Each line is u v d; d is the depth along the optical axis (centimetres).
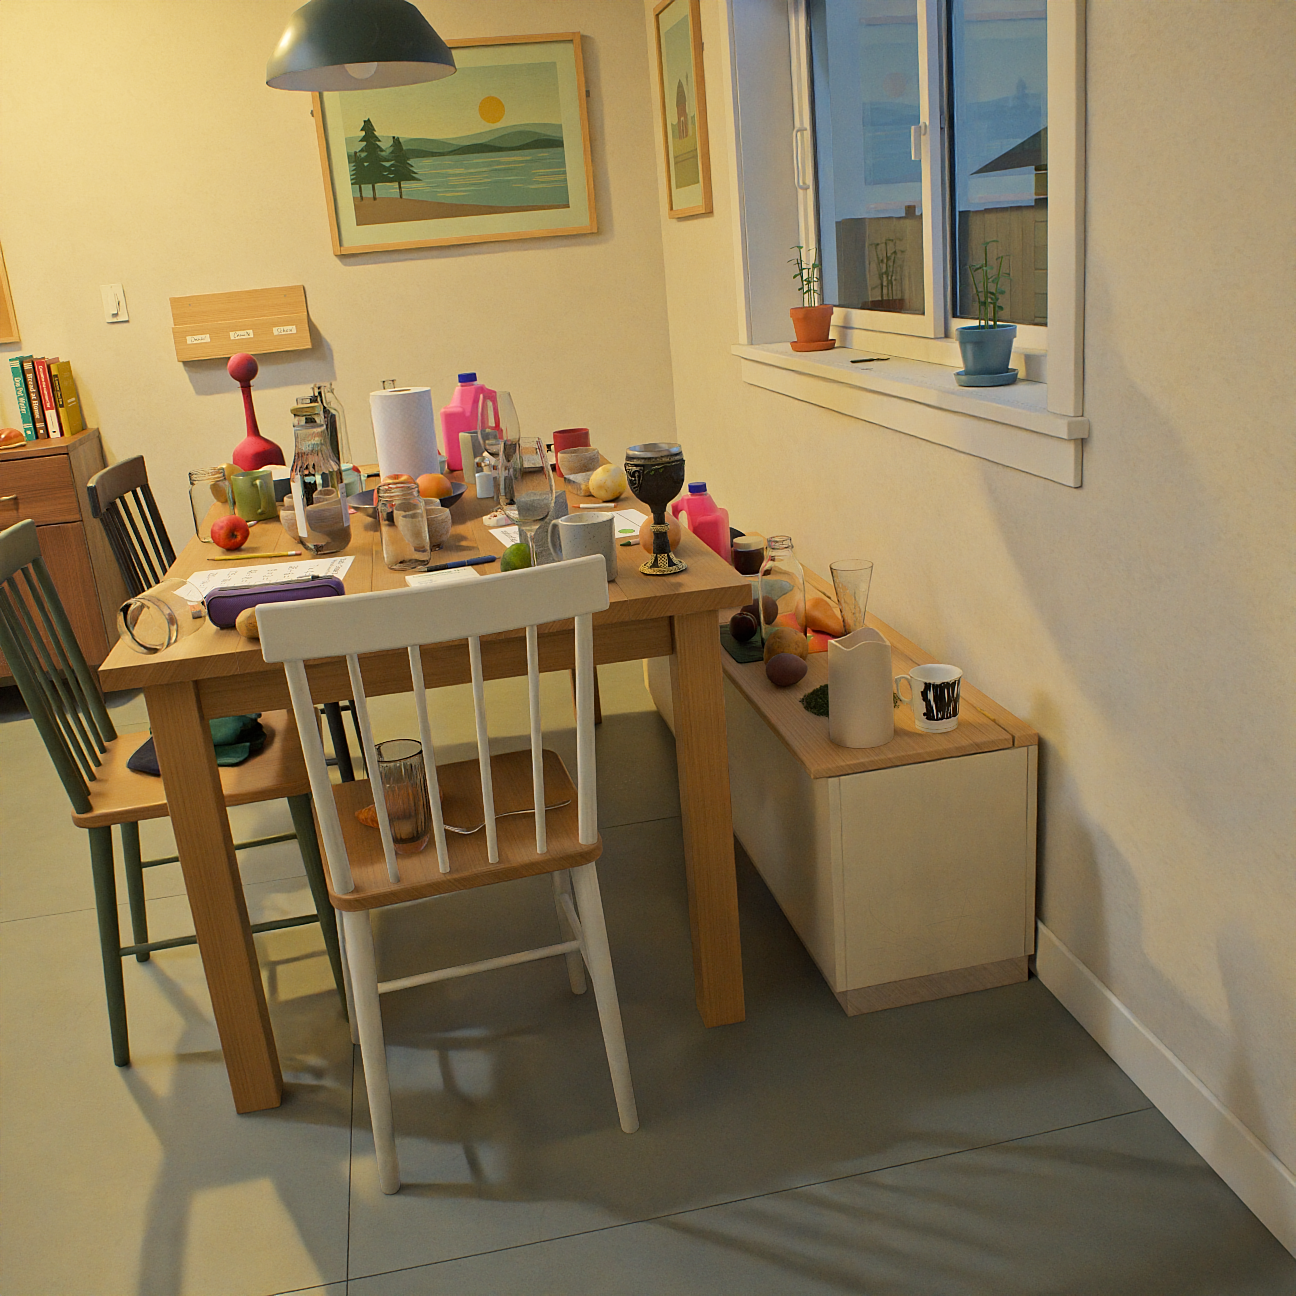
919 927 203.8
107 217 388.0
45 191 382.4
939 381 226.5
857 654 192.9
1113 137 158.3
